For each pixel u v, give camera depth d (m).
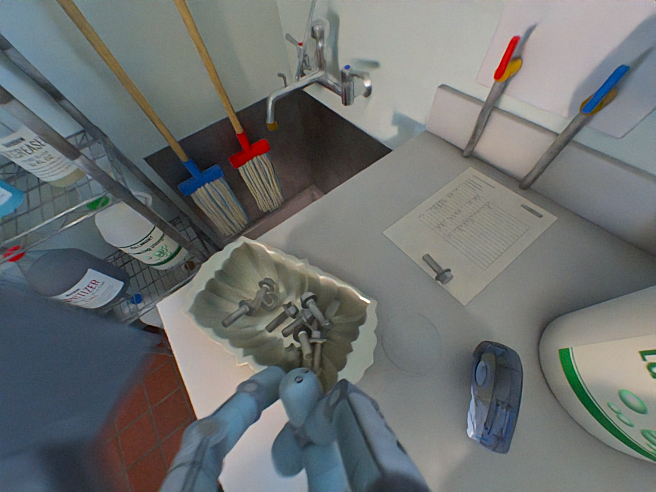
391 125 0.634
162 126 0.688
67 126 0.628
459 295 0.345
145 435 1.074
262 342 0.326
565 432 0.261
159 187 0.874
